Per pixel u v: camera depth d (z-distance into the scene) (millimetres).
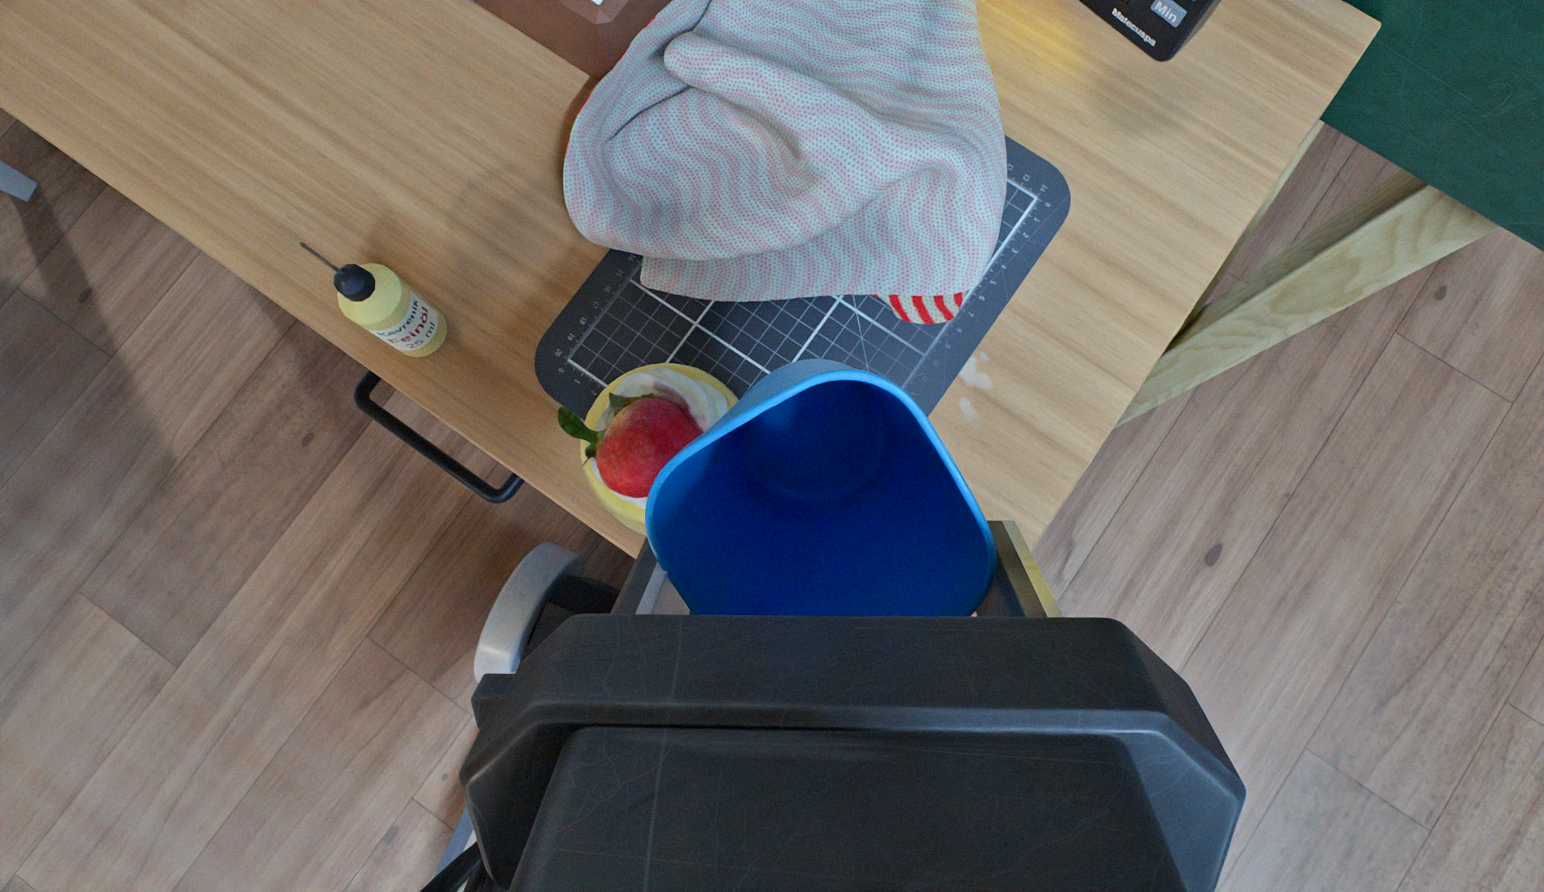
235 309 1256
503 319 414
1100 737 117
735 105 406
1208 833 126
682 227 400
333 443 1224
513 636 983
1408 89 459
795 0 427
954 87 403
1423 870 1120
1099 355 408
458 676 1173
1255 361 1225
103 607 1193
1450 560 1179
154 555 1203
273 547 1203
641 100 424
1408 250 596
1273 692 1156
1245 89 427
